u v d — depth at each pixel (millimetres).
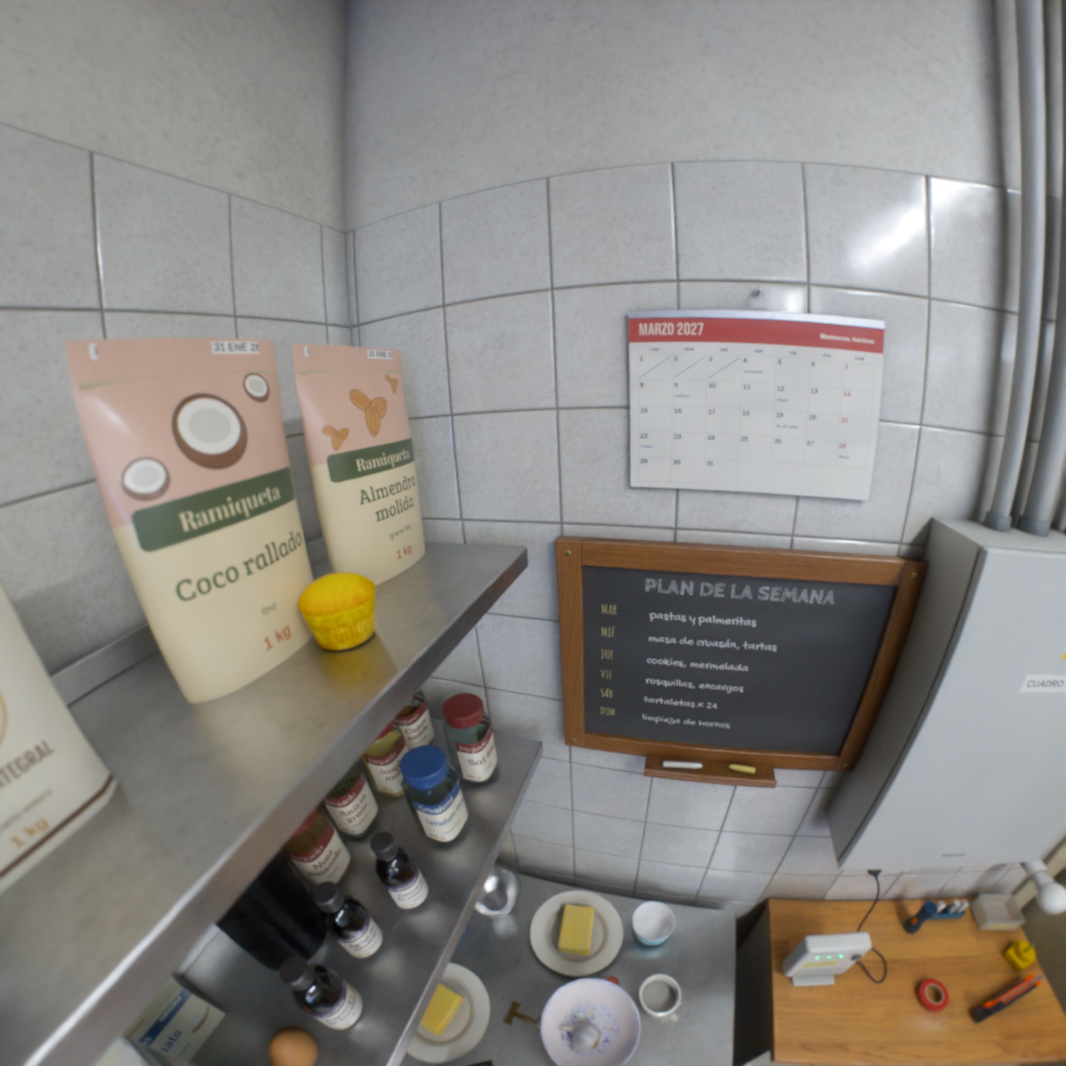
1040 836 390
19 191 141
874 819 461
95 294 218
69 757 137
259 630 279
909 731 420
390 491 444
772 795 637
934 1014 424
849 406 405
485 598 431
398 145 423
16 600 193
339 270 495
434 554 532
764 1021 540
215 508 243
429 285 490
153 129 212
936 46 218
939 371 362
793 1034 470
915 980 492
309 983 230
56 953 81
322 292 476
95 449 174
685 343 435
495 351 503
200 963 282
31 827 111
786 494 470
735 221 372
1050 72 185
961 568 356
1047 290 280
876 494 435
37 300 177
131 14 151
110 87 166
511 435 539
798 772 606
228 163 295
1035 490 337
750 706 573
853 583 470
